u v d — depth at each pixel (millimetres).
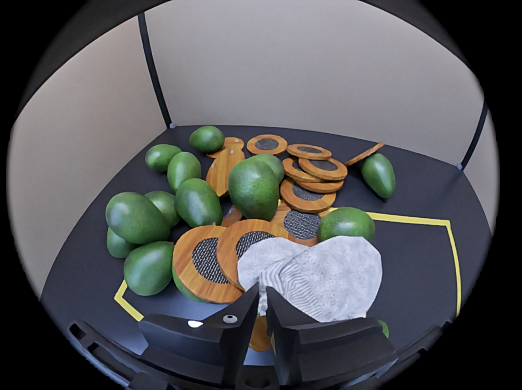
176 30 322
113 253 184
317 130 452
